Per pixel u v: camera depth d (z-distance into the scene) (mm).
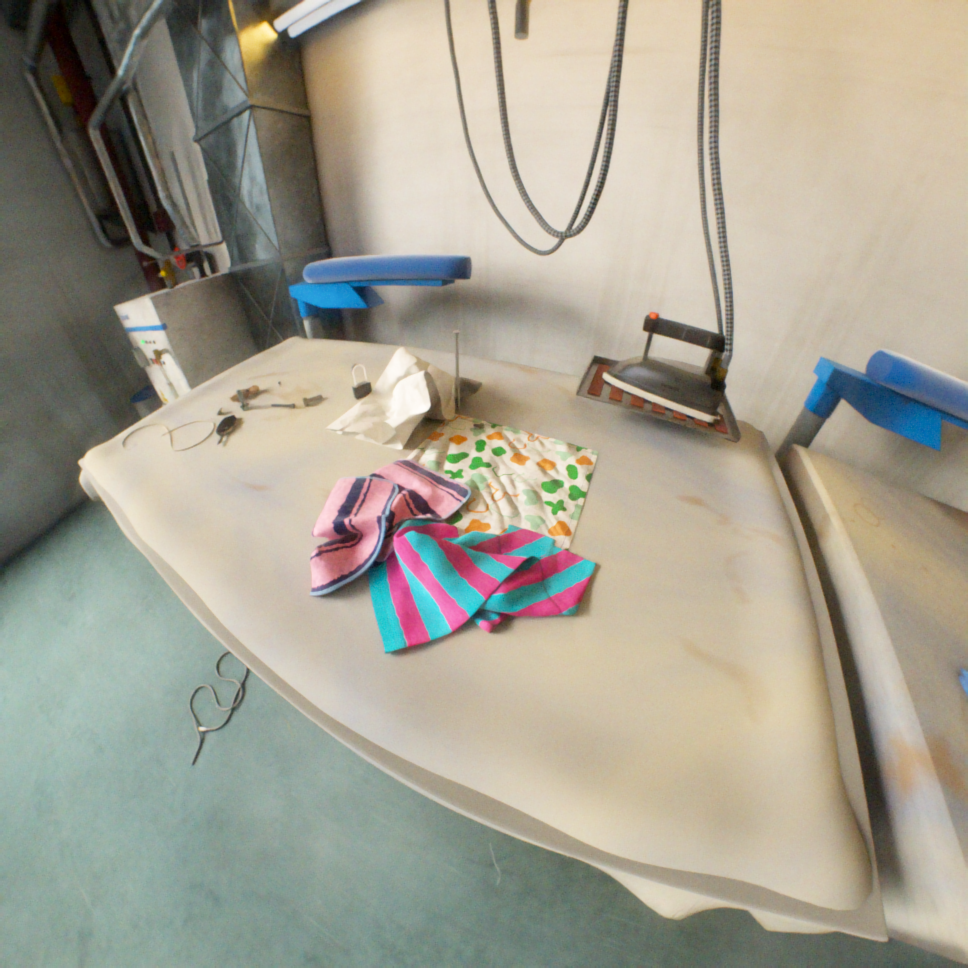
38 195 829
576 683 268
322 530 353
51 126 719
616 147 561
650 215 641
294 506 422
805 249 515
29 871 373
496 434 547
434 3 431
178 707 824
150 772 653
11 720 625
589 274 812
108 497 428
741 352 751
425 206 839
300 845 605
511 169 430
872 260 448
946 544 351
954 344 430
